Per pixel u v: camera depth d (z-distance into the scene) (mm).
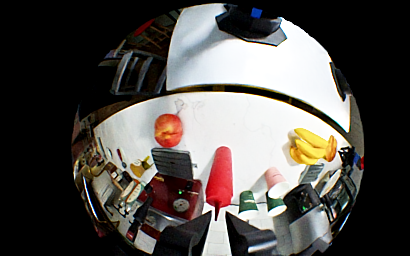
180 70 155
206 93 211
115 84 256
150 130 277
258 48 106
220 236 345
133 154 353
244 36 86
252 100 208
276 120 223
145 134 288
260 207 451
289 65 110
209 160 312
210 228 388
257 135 252
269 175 276
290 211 292
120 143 333
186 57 135
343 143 164
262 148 270
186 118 249
